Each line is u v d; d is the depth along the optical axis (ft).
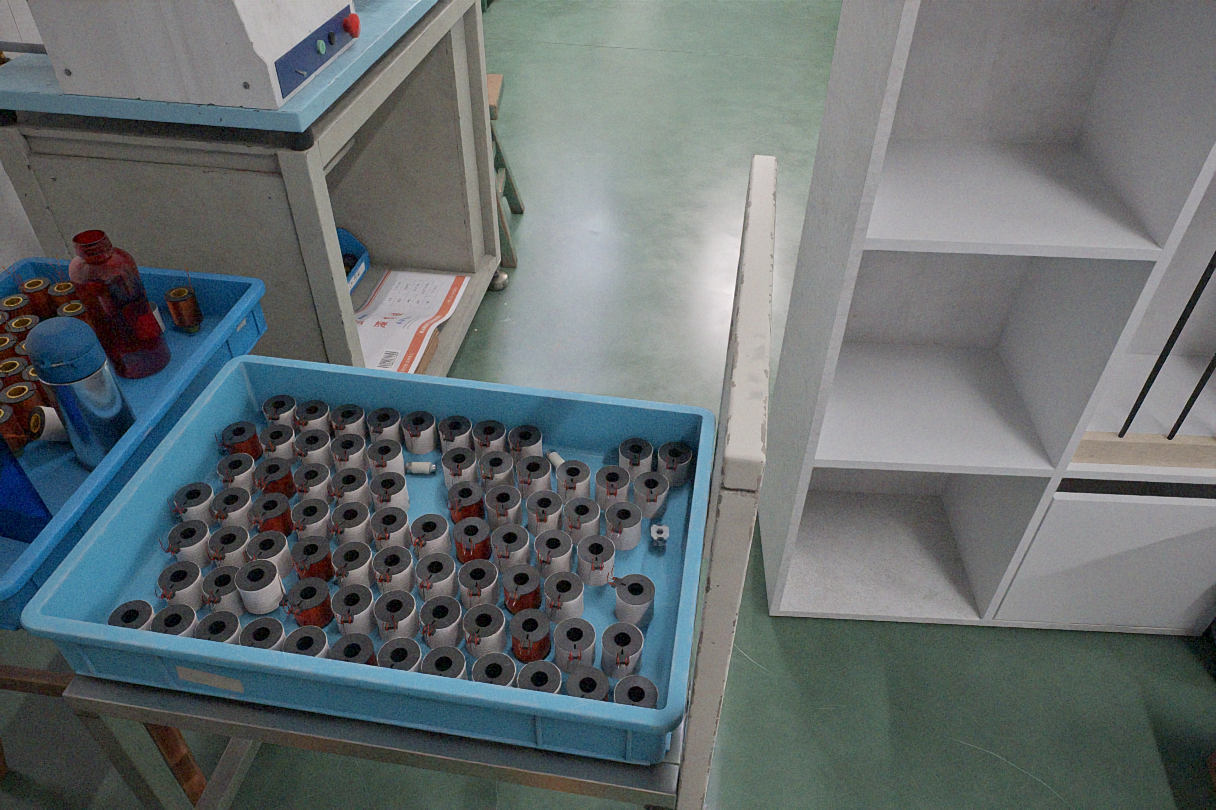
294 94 3.817
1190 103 3.235
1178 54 3.322
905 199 3.648
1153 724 4.536
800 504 4.382
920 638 4.913
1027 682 4.712
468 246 6.967
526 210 8.680
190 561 2.962
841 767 4.325
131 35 3.568
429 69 6.075
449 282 7.014
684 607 2.674
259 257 4.237
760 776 4.282
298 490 3.219
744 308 2.030
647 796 2.571
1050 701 4.627
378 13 4.739
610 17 13.517
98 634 2.560
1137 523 4.364
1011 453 4.230
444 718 2.610
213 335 3.672
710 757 2.371
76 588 2.774
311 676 2.491
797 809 4.161
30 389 3.415
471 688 2.449
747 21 13.498
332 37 4.071
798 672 4.731
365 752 2.675
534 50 12.291
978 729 4.496
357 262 6.923
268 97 3.660
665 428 3.443
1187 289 4.591
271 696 2.691
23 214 6.842
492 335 7.052
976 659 4.816
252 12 3.534
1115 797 4.236
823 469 5.562
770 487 5.144
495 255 7.355
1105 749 4.425
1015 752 4.403
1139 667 4.797
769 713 4.542
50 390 3.070
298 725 2.687
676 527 3.284
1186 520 4.334
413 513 3.313
